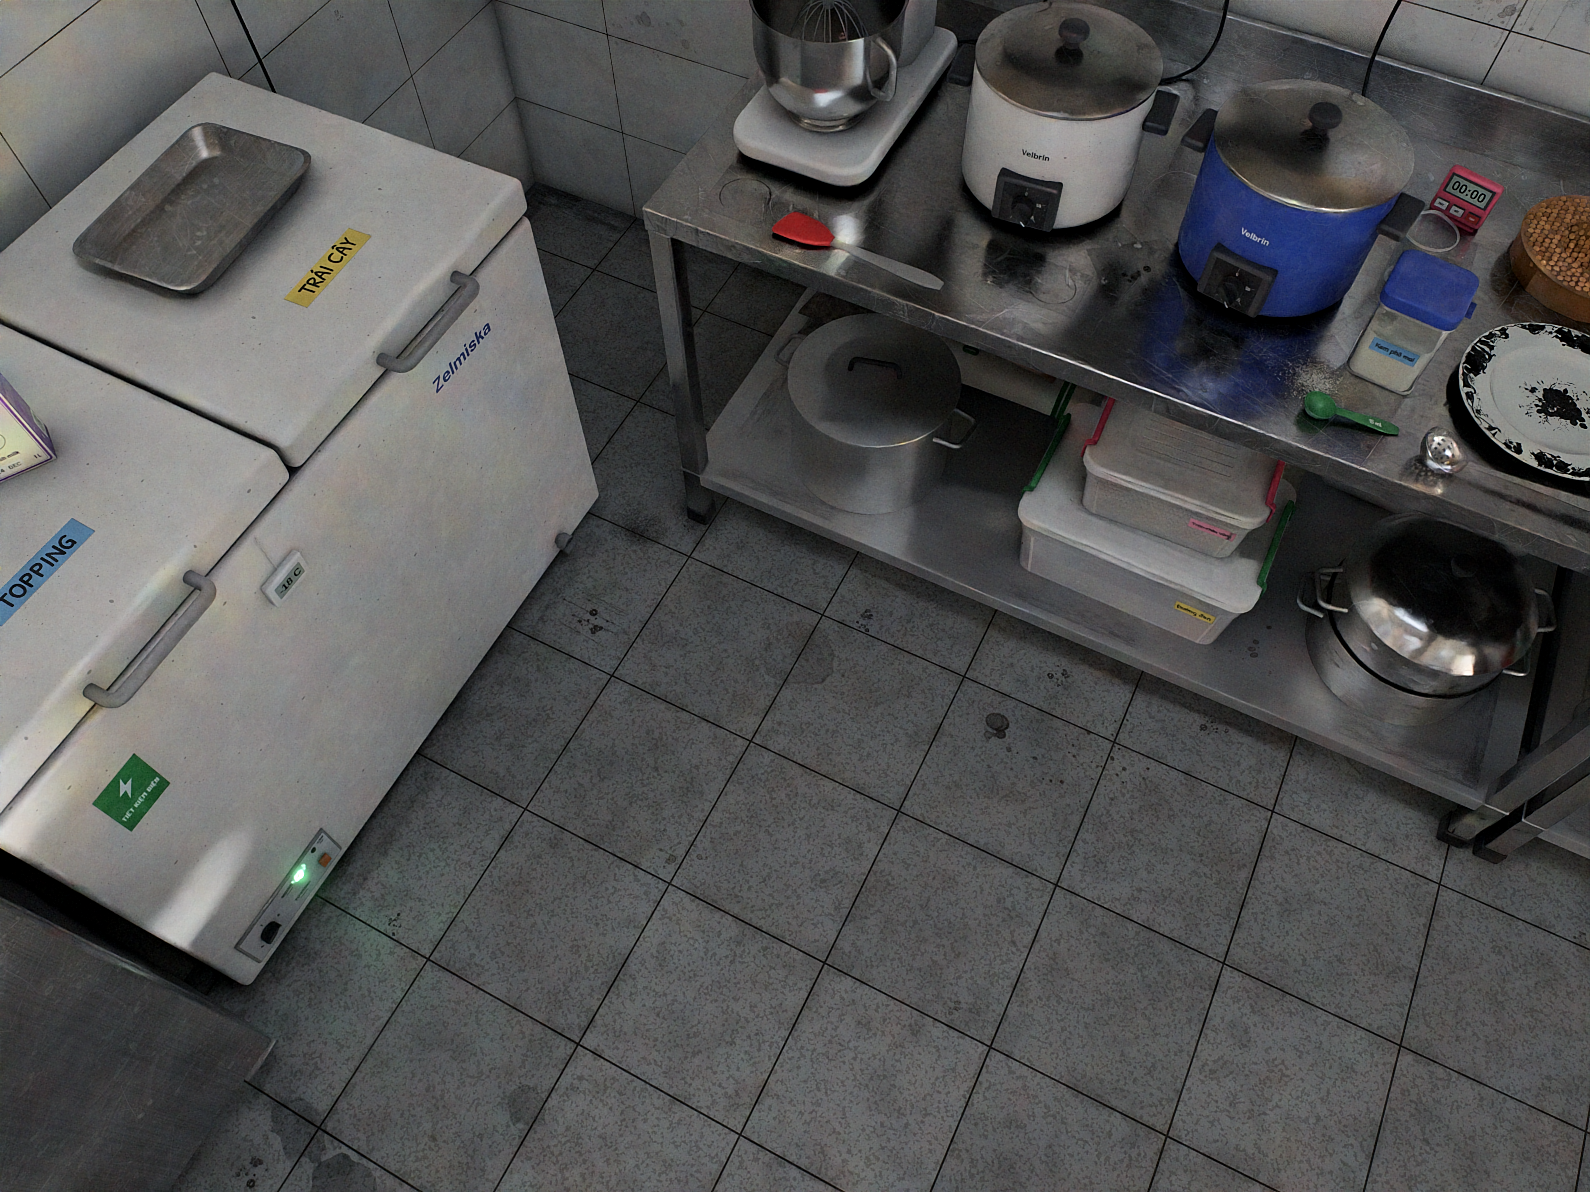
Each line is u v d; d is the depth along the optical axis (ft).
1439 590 6.123
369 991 6.524
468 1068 6.315
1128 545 6.566
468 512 6.497
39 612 4.494
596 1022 6.431
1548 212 5.517
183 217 5.574
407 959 6.612
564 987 6.527
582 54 8.451
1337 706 6.726
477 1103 6.225
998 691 7.415
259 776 5.681
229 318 5.256
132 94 6.137
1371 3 5.720
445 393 5.848
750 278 9.241
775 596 7.781
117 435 4.927
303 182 5.704
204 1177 6.047
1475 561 6.079
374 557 5.847
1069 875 6.817
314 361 5.120
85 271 5.421
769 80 5.584
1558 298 5.334
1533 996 6.432
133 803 4.929
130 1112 5.127
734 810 7.040
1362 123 4.945
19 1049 4.320
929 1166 6.050
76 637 4.437
